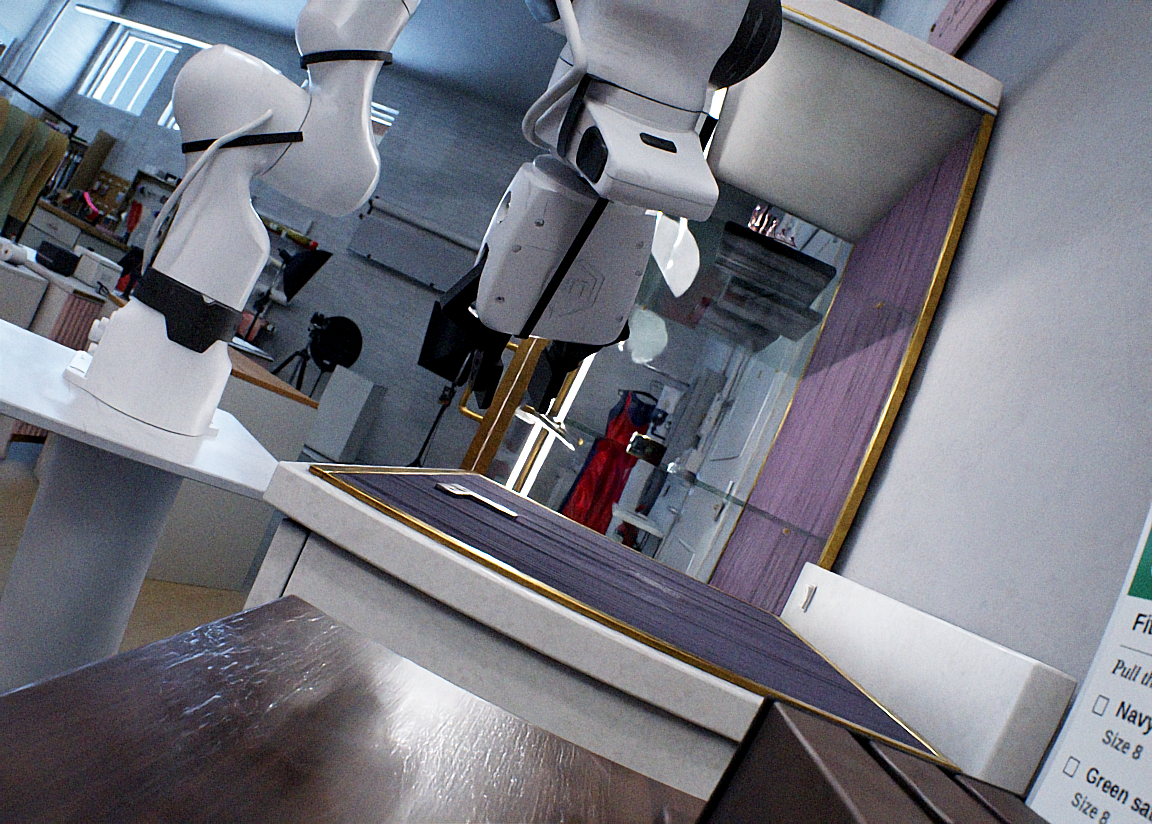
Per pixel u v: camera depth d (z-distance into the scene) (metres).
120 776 0.111
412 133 7.415
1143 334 0.392
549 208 0.382
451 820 0.157
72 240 5.069
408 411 7.062
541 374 0.495
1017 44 0.867
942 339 0.785
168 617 1.890
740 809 0.155
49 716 0.114
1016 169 0.732
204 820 0.113
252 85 0.606
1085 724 0.155
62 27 7.256
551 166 0.399
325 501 0.354
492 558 0.363
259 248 0.667
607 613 0.362
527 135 0.385
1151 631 0.147
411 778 0.168
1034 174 0.673
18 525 1.836
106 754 0.114
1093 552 0.364
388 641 0.351
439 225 7.142
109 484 0.599
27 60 7.009
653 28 0.316
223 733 0.145
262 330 7.285
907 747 0.330
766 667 0.407
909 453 0.744
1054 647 0.360
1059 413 0.469
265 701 0.170
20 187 3.758
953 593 0.515
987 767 0.312
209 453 0.638
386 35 0.685
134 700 0.137
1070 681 0.313
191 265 0.624
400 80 7.509
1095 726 0.151
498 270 0.401
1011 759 0.311
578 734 0.339
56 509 0.586
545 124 0.366
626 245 0.411
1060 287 0.536
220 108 0.596
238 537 2.301
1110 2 0.580
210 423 0.708
